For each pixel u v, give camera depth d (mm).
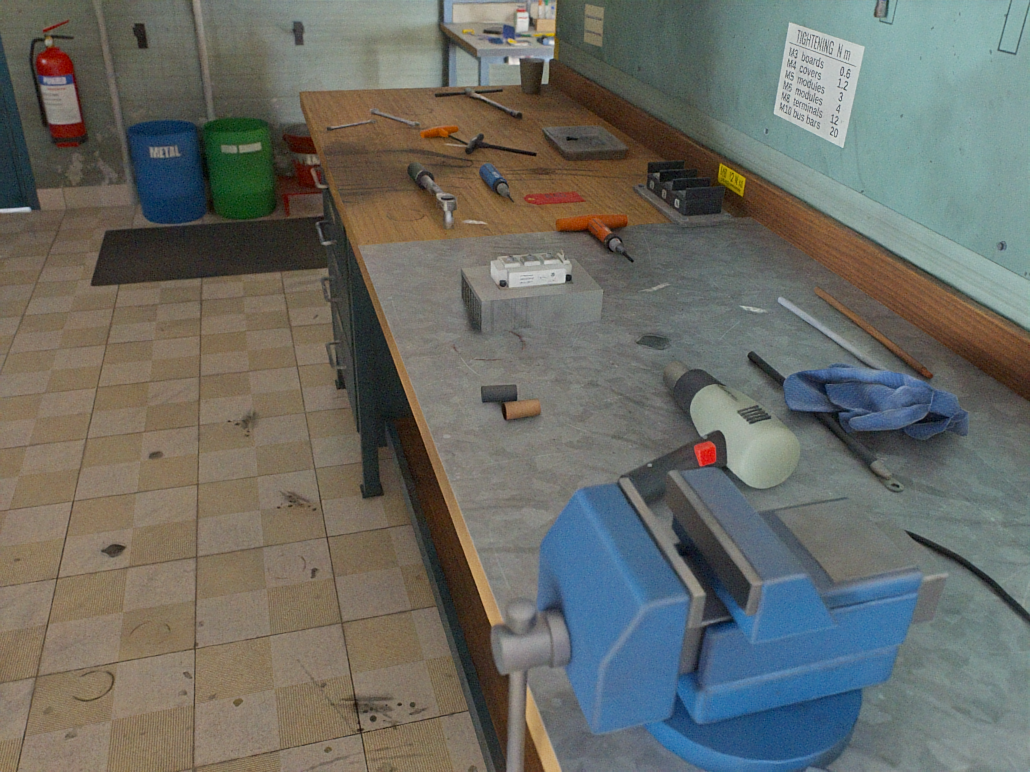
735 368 1160
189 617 2003
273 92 4313
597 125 2251
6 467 2472
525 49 3803
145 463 2508
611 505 626
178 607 2029
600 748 651
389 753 1711
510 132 2166
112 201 4335
